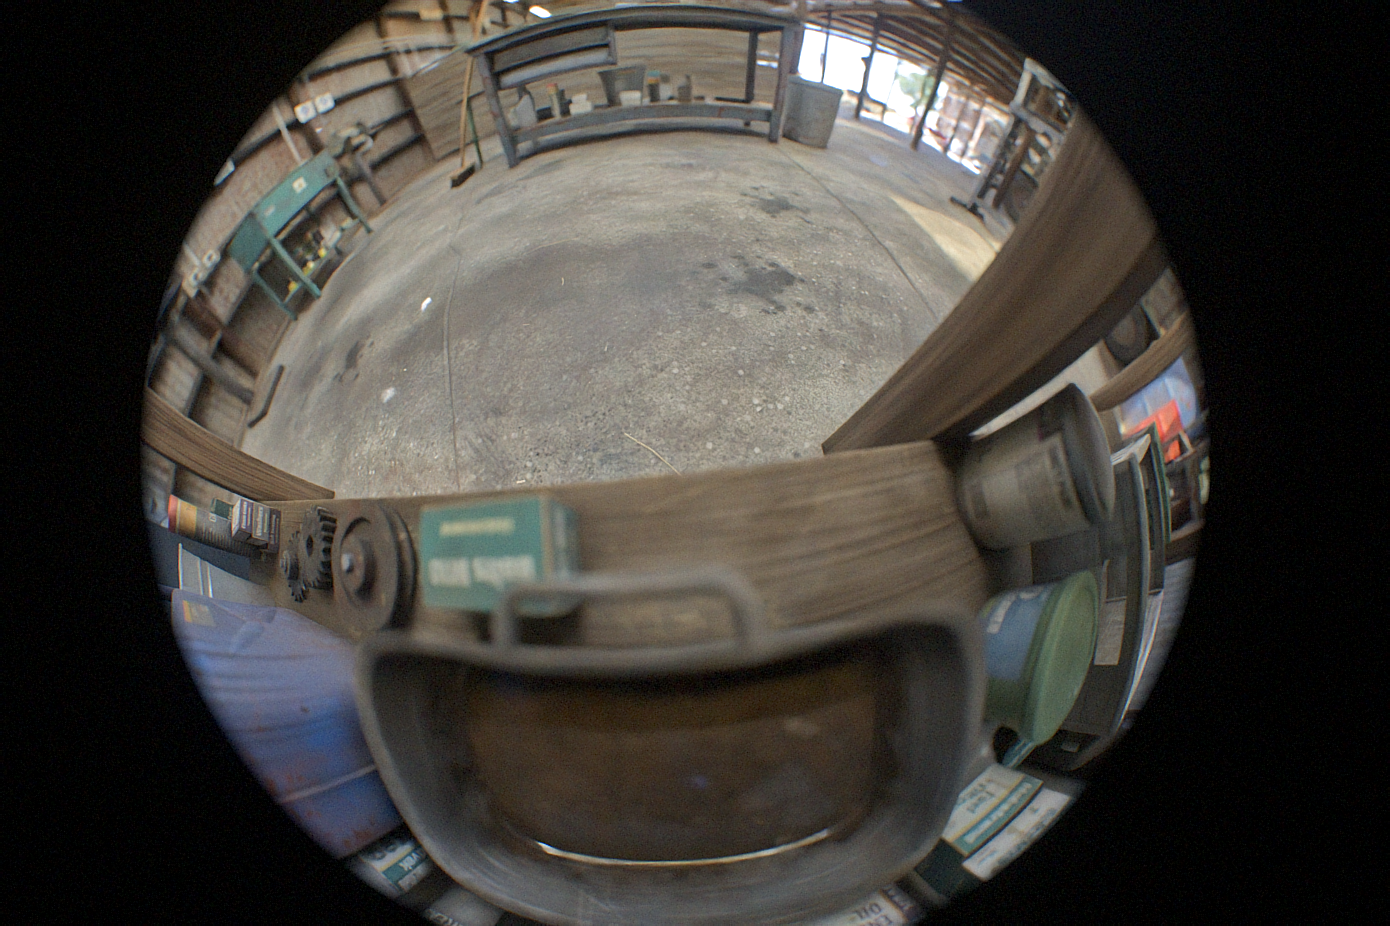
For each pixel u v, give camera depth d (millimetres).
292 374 614
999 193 1208
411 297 639
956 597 164
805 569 184
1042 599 92
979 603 159
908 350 517
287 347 725
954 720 74
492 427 468
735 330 525
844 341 519
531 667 92
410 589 167
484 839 62
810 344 515
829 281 585
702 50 1277
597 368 501
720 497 203
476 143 980
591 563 188
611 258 615
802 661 158
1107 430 212
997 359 128
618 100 898
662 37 1090
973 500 175
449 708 129
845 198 795
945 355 181
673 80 1695
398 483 434
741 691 153
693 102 902
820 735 135
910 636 120
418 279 673
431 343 553
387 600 147
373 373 539
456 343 544
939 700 91
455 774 95
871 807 87
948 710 82
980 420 182
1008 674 83
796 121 997
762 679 155
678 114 942
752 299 555
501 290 597
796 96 832
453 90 1057
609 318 542
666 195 743
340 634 143
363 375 541
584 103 820
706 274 584
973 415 169
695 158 903
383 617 142
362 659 81
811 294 565
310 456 461
